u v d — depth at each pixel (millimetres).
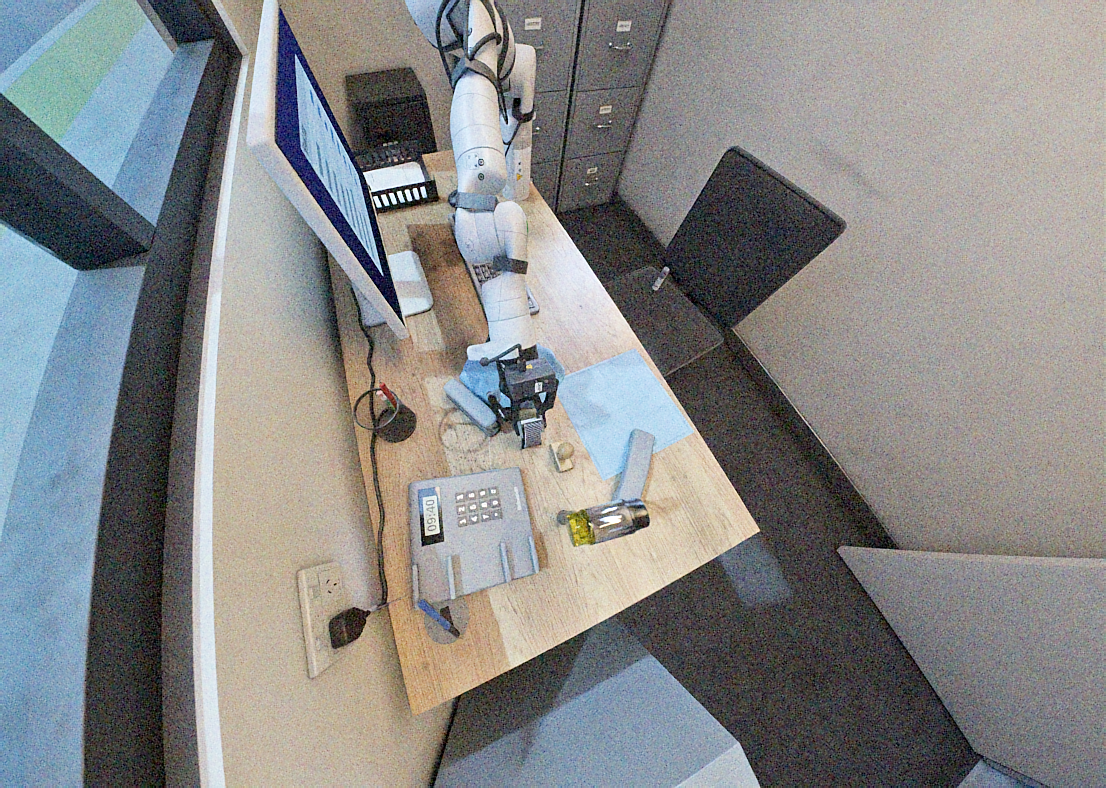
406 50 1419
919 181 760
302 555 336
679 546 498
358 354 628
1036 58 511
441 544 429
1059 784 669
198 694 195
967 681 846
